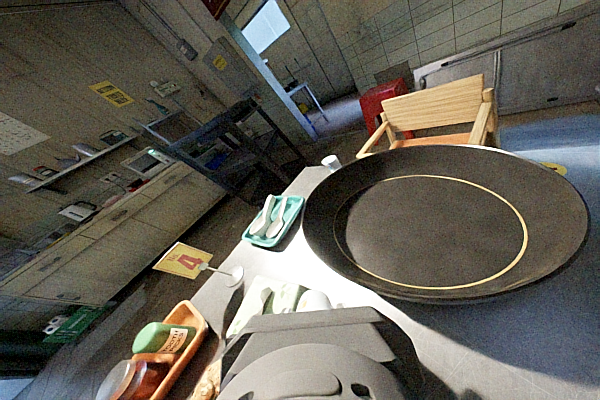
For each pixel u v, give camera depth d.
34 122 1.658
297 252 0.388
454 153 0.319
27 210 1.648
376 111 1.530
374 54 1.445
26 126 1.627
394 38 1.310
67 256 1.508
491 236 0.246
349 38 1.421
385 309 0.242
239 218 1.972
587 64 1.000
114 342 1.380
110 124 1.991
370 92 1.520
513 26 1.048
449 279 0.231
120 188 2.062
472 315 0.202
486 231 0.253
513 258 0.219
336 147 2.218
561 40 0.991
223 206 2.435
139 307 1.573
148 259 1.891
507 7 1.001
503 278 0.204
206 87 2.645
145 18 2.045
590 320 0.166
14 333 1.524
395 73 1.498
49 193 1.728
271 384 0.055
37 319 1.704
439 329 0.205
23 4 1.600
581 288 0.182
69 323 1.628
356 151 1.914
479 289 0.203
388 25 1.264
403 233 0.306
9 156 1.577
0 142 1.543
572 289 0.184
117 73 2.015
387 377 0.063
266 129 2.934
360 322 0.119
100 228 1.633
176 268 0.337
